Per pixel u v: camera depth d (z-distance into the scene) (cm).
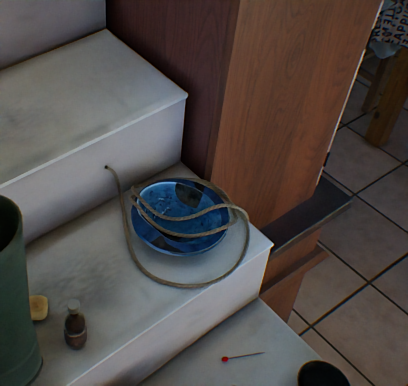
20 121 109.0
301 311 244.9
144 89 115.9
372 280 256.2
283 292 187.3
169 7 112.8
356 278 256.3
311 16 112.7
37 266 109.2
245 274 115.7
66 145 105.2
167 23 115.3
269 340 120.2
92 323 101.7
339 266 260.1
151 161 122.7
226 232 111.2
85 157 108.9
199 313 113.0
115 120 109.7
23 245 72.6
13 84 116.1
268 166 139.1
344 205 164.6
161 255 111.4
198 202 117.2
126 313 103.1
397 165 301.7
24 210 107.2
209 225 113.3
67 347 98.8
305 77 124.9
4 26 114.9
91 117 110.1
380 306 247.7
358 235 271.7
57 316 102.5
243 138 124.3
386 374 228.8
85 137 106.8
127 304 104.3
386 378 227.8
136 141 115.5
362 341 237.2
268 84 117.7
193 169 130.0
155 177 124.9
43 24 120.1
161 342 109.8
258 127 125.4
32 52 122.5
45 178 105.6
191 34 110.8
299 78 123.7
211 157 122.5
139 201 114.6
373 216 279.3
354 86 343.2
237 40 103.1
